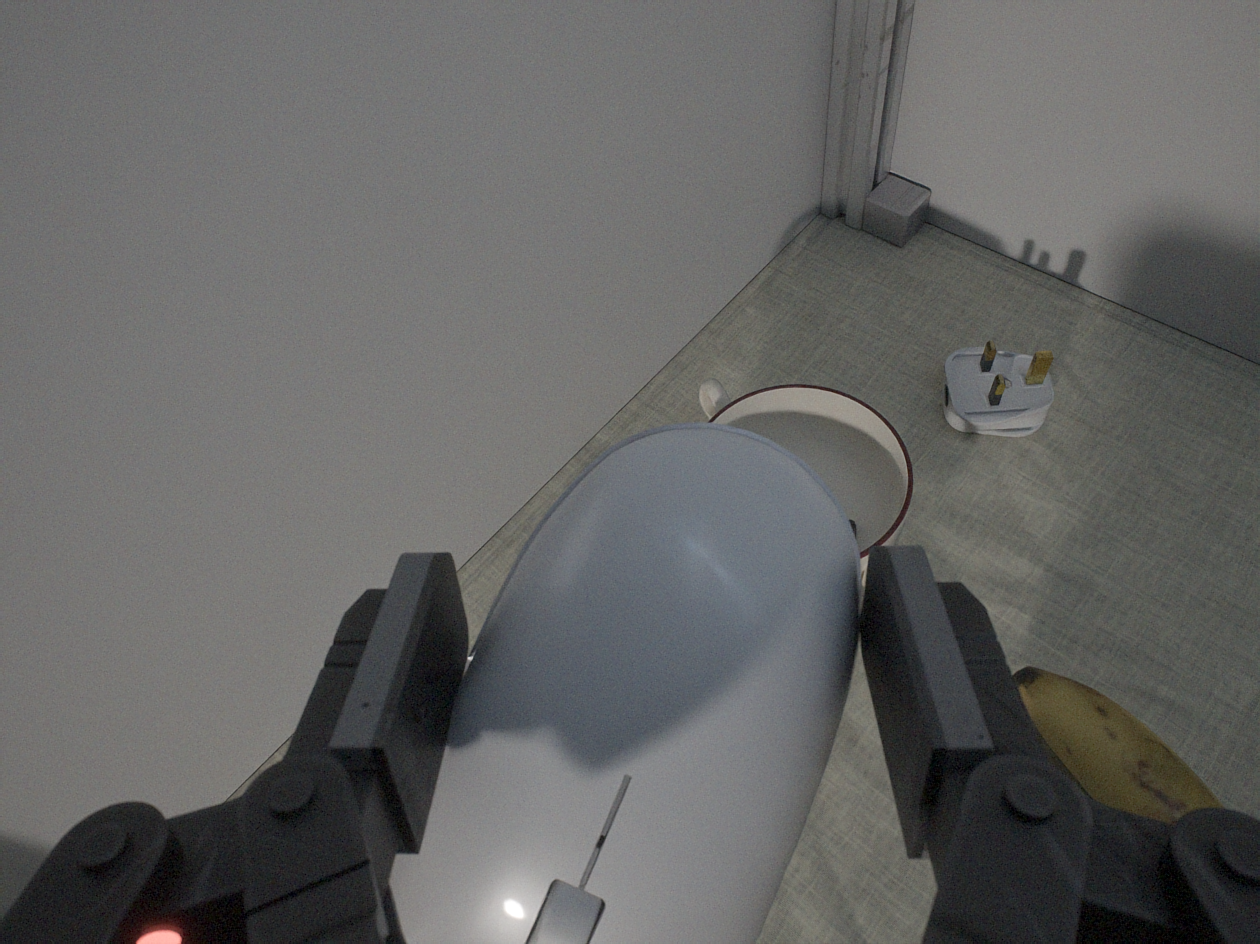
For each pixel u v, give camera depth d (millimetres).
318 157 280
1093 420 469
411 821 113
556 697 120
